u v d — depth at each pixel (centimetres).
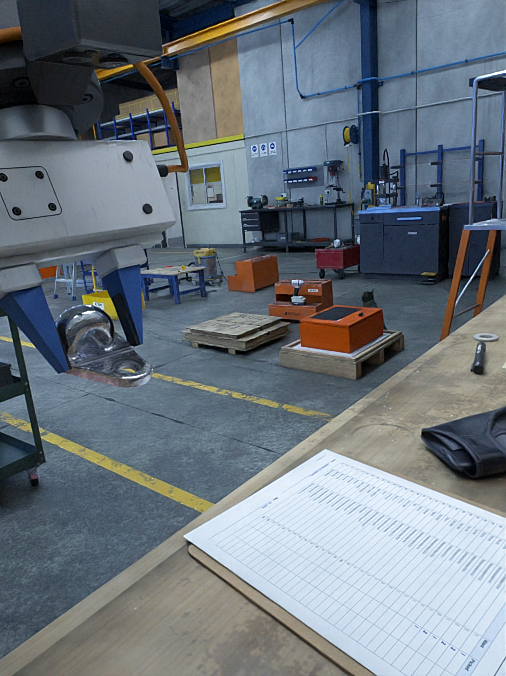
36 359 435.7
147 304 634.0
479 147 832.9
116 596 41.5
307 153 1045.2
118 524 200.7
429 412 69.8
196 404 312.0
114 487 227.4
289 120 1052.0
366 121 919.3
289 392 318.8
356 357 330.4
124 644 36.9
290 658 34.7
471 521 46.3
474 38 805.6
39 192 25.1
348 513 49.0
